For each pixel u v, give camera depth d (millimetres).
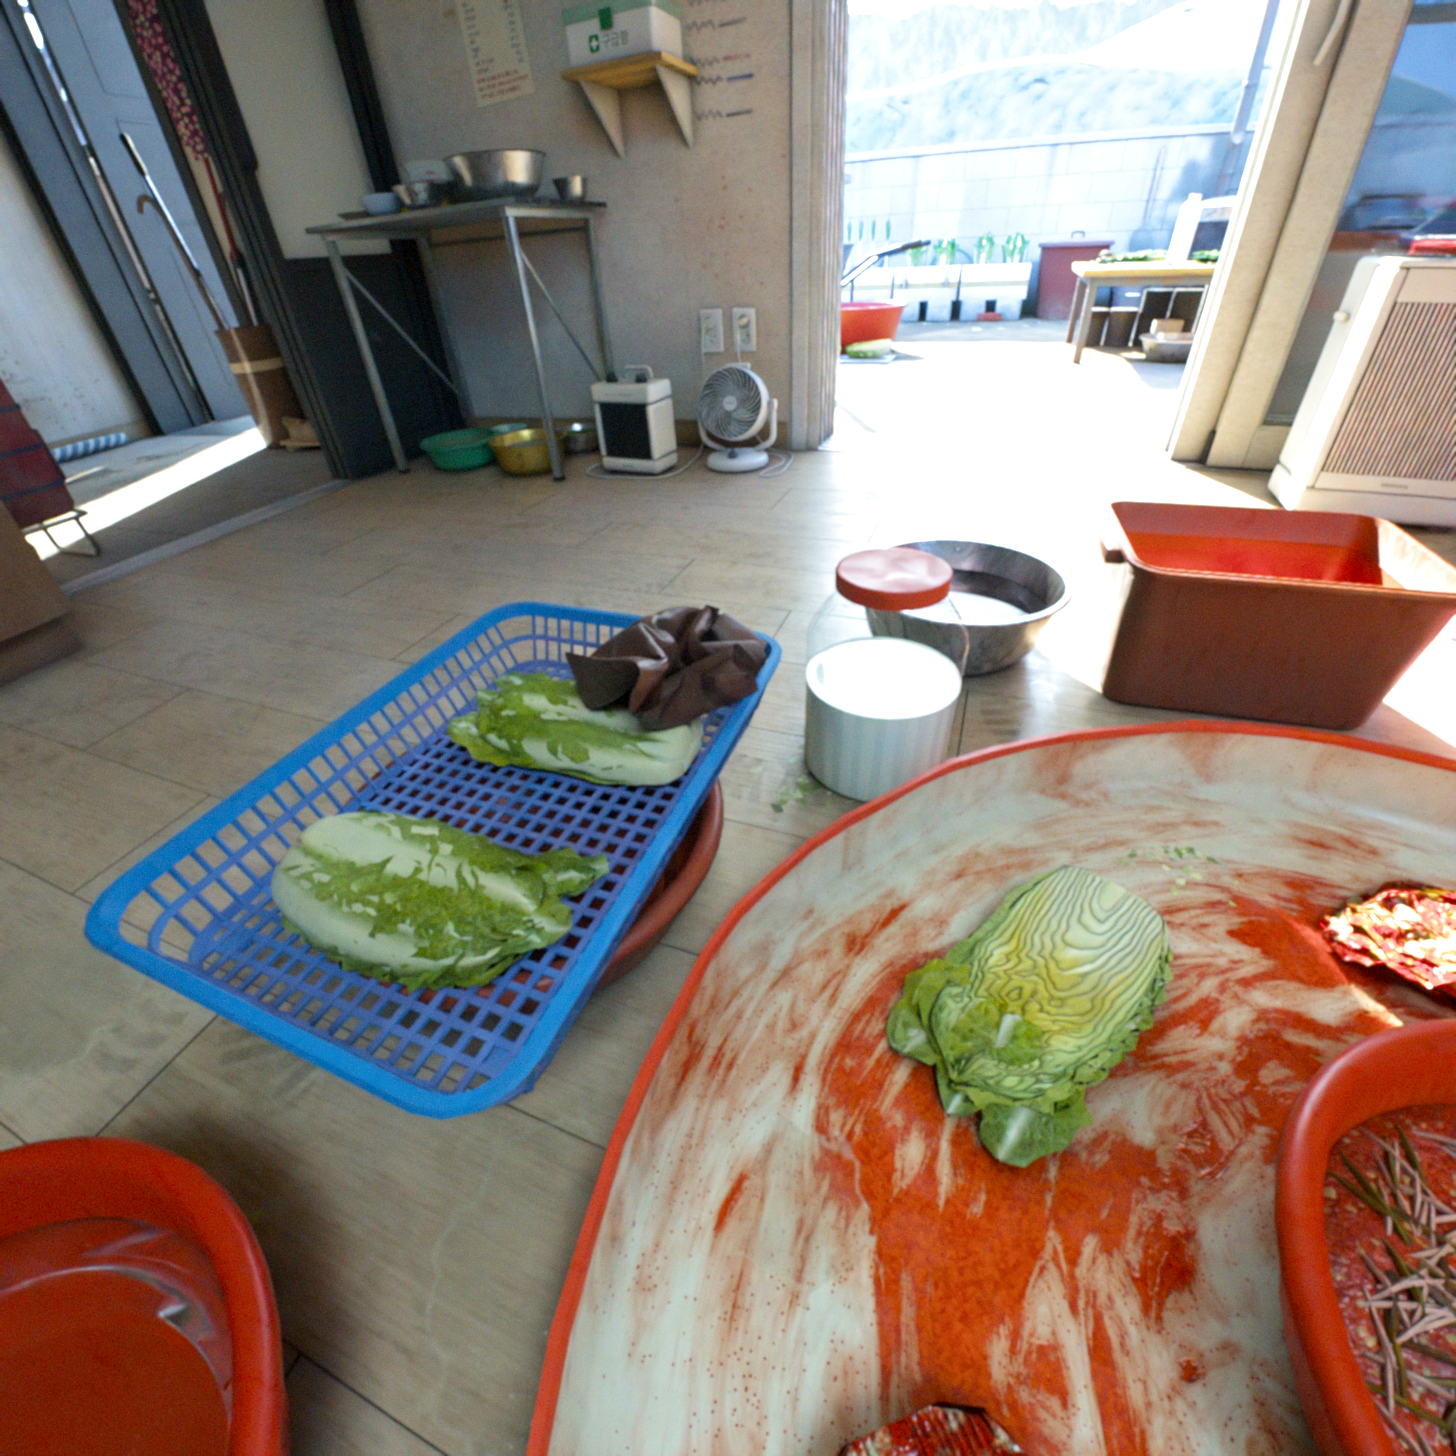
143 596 1437
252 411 2594
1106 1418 345
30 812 837
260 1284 315
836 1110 490
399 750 902
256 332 2448
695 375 2089
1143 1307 383
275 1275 423
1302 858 653
